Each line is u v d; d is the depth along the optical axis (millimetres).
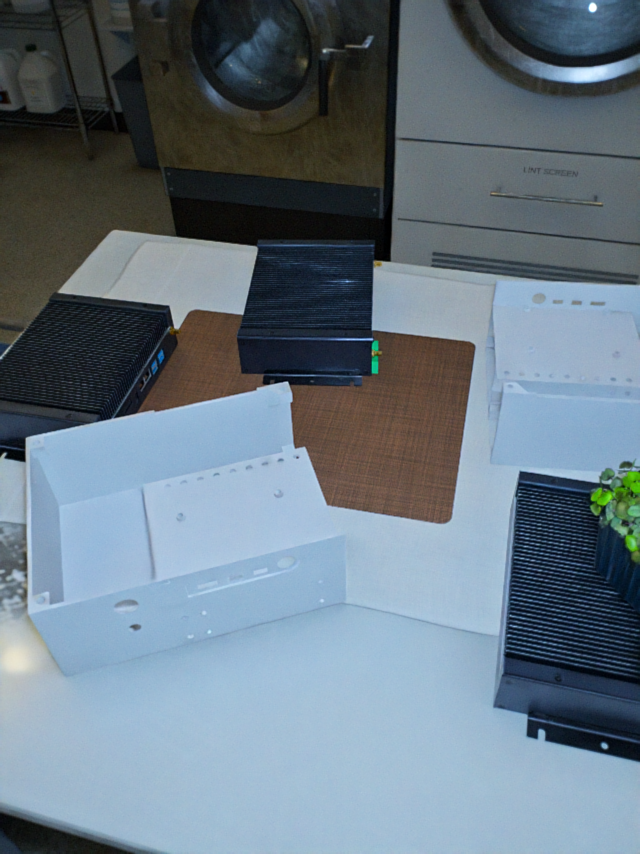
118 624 584
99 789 550
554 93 1852
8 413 761
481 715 580
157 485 668
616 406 687
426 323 931
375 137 2292
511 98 1937
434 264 2339
